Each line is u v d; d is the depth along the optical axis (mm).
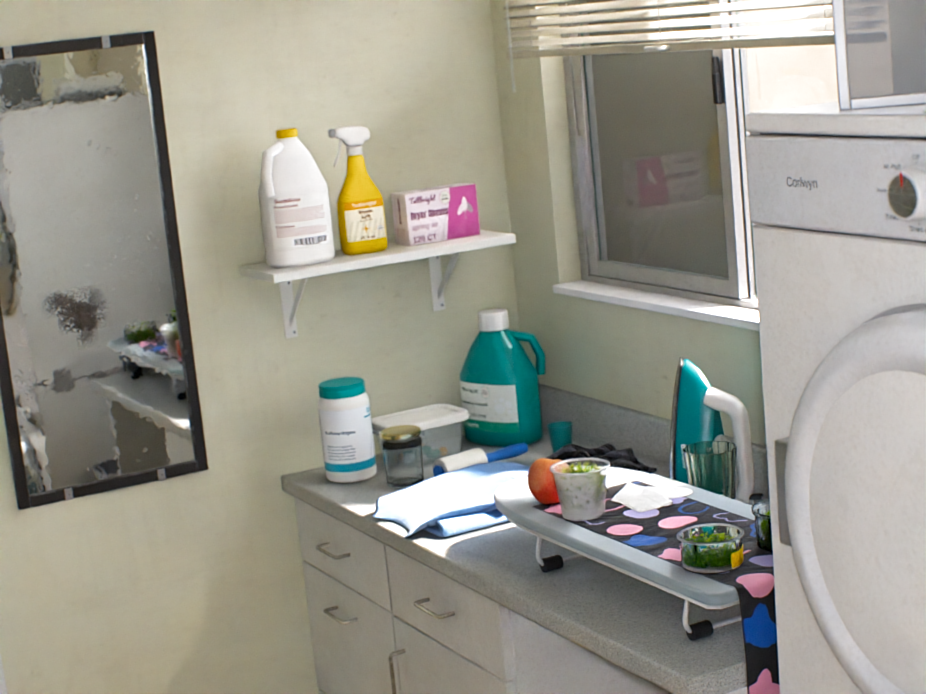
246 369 3631
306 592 3756
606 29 3293
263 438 3670
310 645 3786
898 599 1724
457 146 3800
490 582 2876
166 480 3578
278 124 3594
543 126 3681
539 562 2884
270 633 3736
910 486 1679
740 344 3186
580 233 3730
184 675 3653
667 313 3349
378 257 3522
